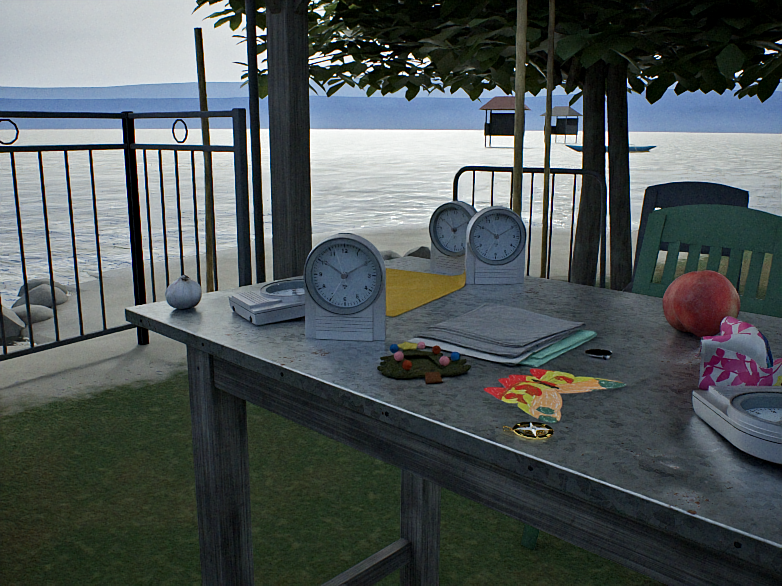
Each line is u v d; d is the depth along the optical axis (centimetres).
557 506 62.6
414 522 142.4
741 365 68.3
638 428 62.2
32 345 285.7
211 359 99.0
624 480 52.9
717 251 173.7
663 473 54.0
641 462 55.8
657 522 50.1
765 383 65.8
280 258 281.3
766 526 46.6
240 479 106.0
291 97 265.0
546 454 57.2
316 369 77.2
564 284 120.4
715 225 174.8
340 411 81.4
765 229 166.2
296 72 265.2
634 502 51.1
